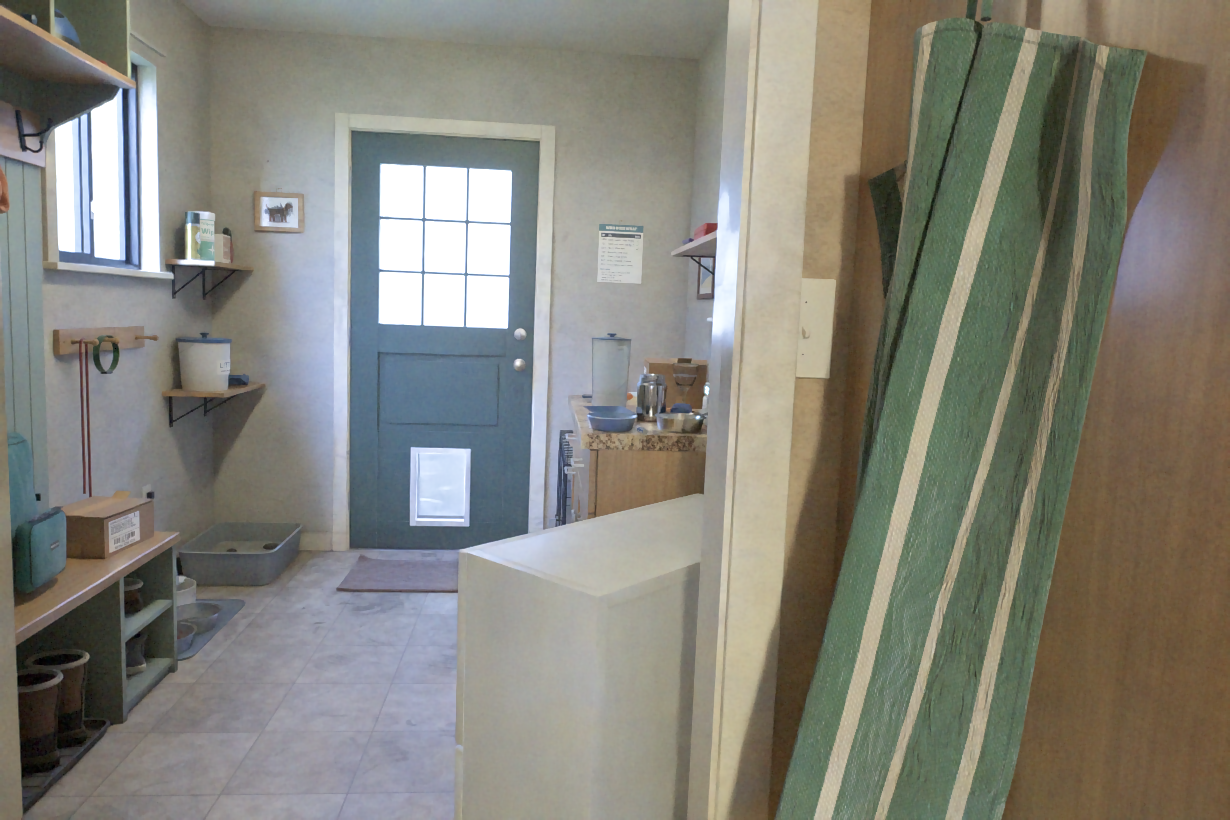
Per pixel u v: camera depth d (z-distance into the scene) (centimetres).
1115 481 51.2
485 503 409.8
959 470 63.8
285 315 391.2
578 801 135.5
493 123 389.1
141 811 193.5
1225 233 43.4
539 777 141.5
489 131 389.3
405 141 387.9
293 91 380.8
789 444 95.7
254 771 212.0
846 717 65.3
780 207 92.7
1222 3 44.0
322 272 390.6
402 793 205.2
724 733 98.9
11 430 238.6
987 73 60.9
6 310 234.8
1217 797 42.8
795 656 100.1
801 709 100.9
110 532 235.7
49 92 244.1
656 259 404.2
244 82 378.5
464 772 155.2
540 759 141.1
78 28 243.3
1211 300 44.2
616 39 371.9
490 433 406.3
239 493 398.2
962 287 62.7
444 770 216.1
